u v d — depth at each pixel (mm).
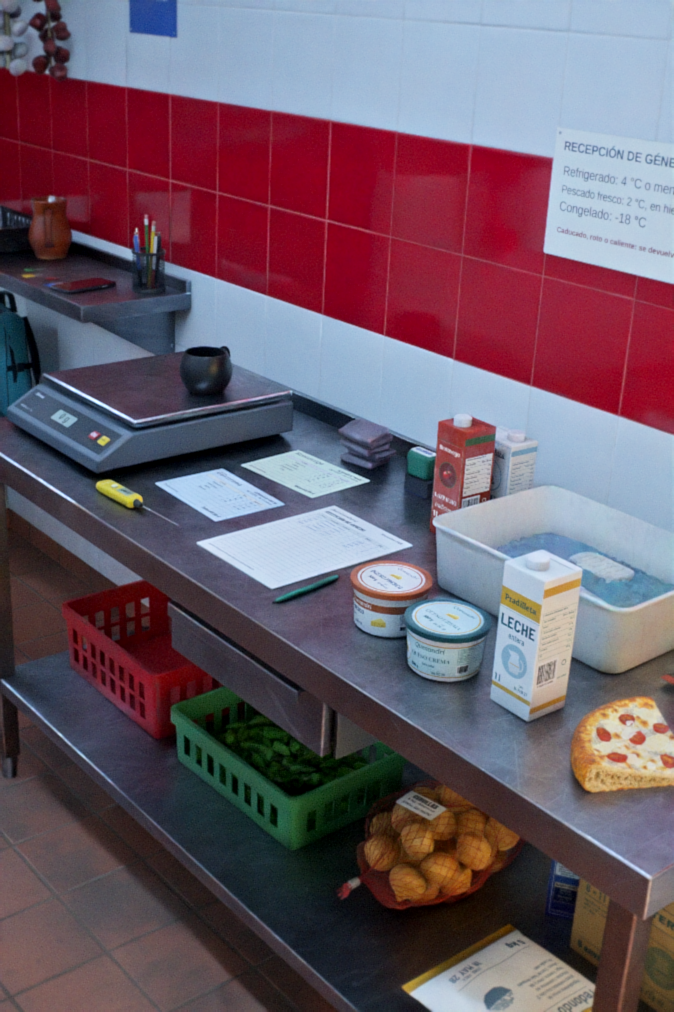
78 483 2353
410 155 2401
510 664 1655
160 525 2190
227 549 2103
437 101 2318
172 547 2108
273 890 2201
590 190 2087
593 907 2037
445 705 1681
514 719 1657
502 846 2201
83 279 3161
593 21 2017
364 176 2514
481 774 1552
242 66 2744
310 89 2586
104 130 3244
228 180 2872
